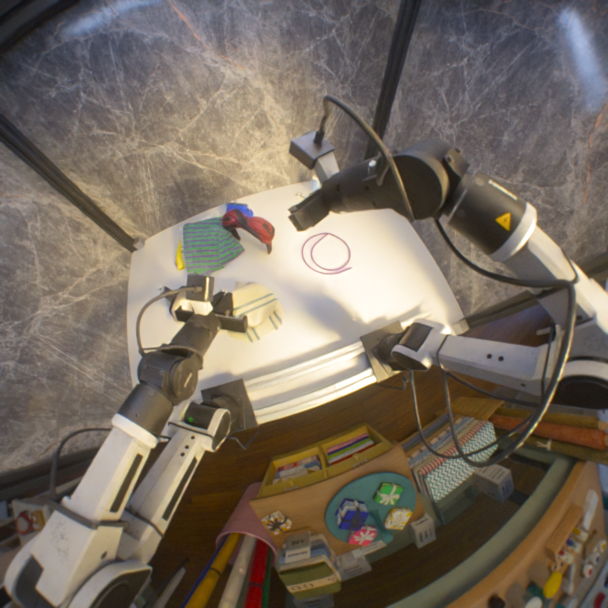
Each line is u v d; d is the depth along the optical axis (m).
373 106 0.418
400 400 1.097
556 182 0.128
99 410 0.286
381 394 1.116
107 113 0.182
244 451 0.999
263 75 0.273
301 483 0.611
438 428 0.871
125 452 0.102
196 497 0.848
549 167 0.127
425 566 0.552
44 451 0.111
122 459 0.095
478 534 0.591
